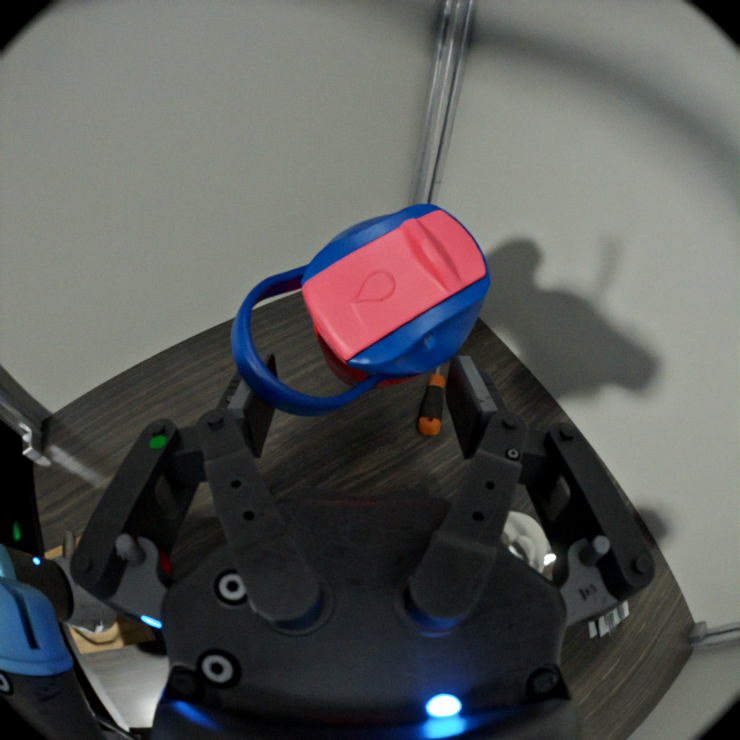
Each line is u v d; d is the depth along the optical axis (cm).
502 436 8.5
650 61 10.9
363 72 32.3
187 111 25.3
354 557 5.7
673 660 20.0
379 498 7.1
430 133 44.4
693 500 29.2
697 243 20.6
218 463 6.8
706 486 26.7
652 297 29.8
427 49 31.7
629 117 19.6
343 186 48.7
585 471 7.2
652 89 14.0
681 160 17.0
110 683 17.3
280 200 44.5
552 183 35.4
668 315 28.4
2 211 14.7
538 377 55.0
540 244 42.8
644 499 39.2
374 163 47.8
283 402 10.0
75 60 8.4
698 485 28.2
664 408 32.9
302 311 59.4
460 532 5.5
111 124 19.8
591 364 43.4
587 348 43.0
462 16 24.2
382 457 45.3
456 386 12.1
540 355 52.6
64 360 37.4
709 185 15.3
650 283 29.3
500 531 5.5
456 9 23.0
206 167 33.3
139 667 21.6
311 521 6.3
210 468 6.6
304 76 29.4
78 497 34.4
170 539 7.2
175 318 48.9
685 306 25.6
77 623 17.8
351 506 6.7
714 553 23.6
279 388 9.7
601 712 18.4
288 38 23.2
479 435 9.9
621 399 40.0
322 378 51.7
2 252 18.2
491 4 20.5
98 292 35.3
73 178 21.2
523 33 21.8
